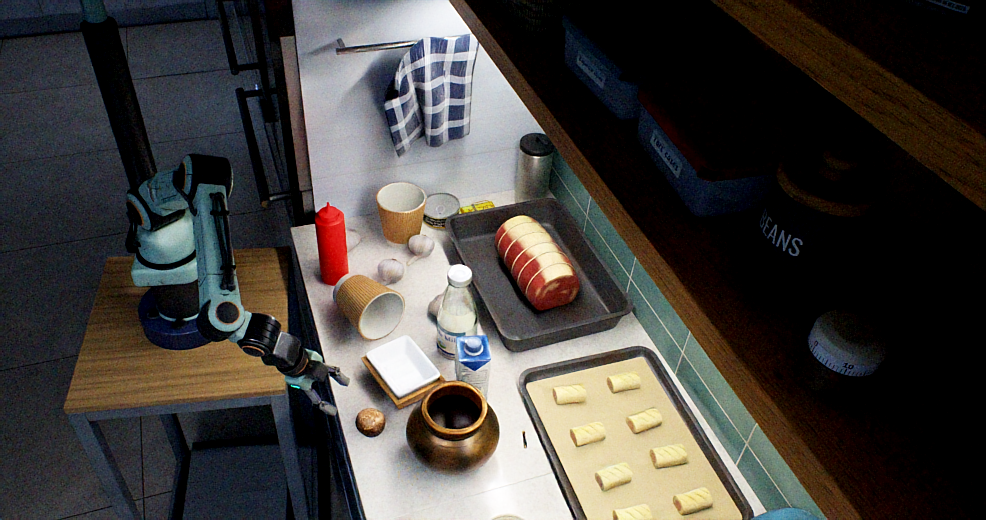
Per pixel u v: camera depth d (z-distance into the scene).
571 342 1.467
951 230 0.808
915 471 0.630
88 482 2.192
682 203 0.883
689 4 1.168
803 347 0.694
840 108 0.922
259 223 3.070
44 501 2.141
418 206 1.640
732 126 0.874
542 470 1.256
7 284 2.747
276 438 2.041
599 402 1.359
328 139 1.561
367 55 1.469
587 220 1.653
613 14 1.078
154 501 2.159
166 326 1.453
